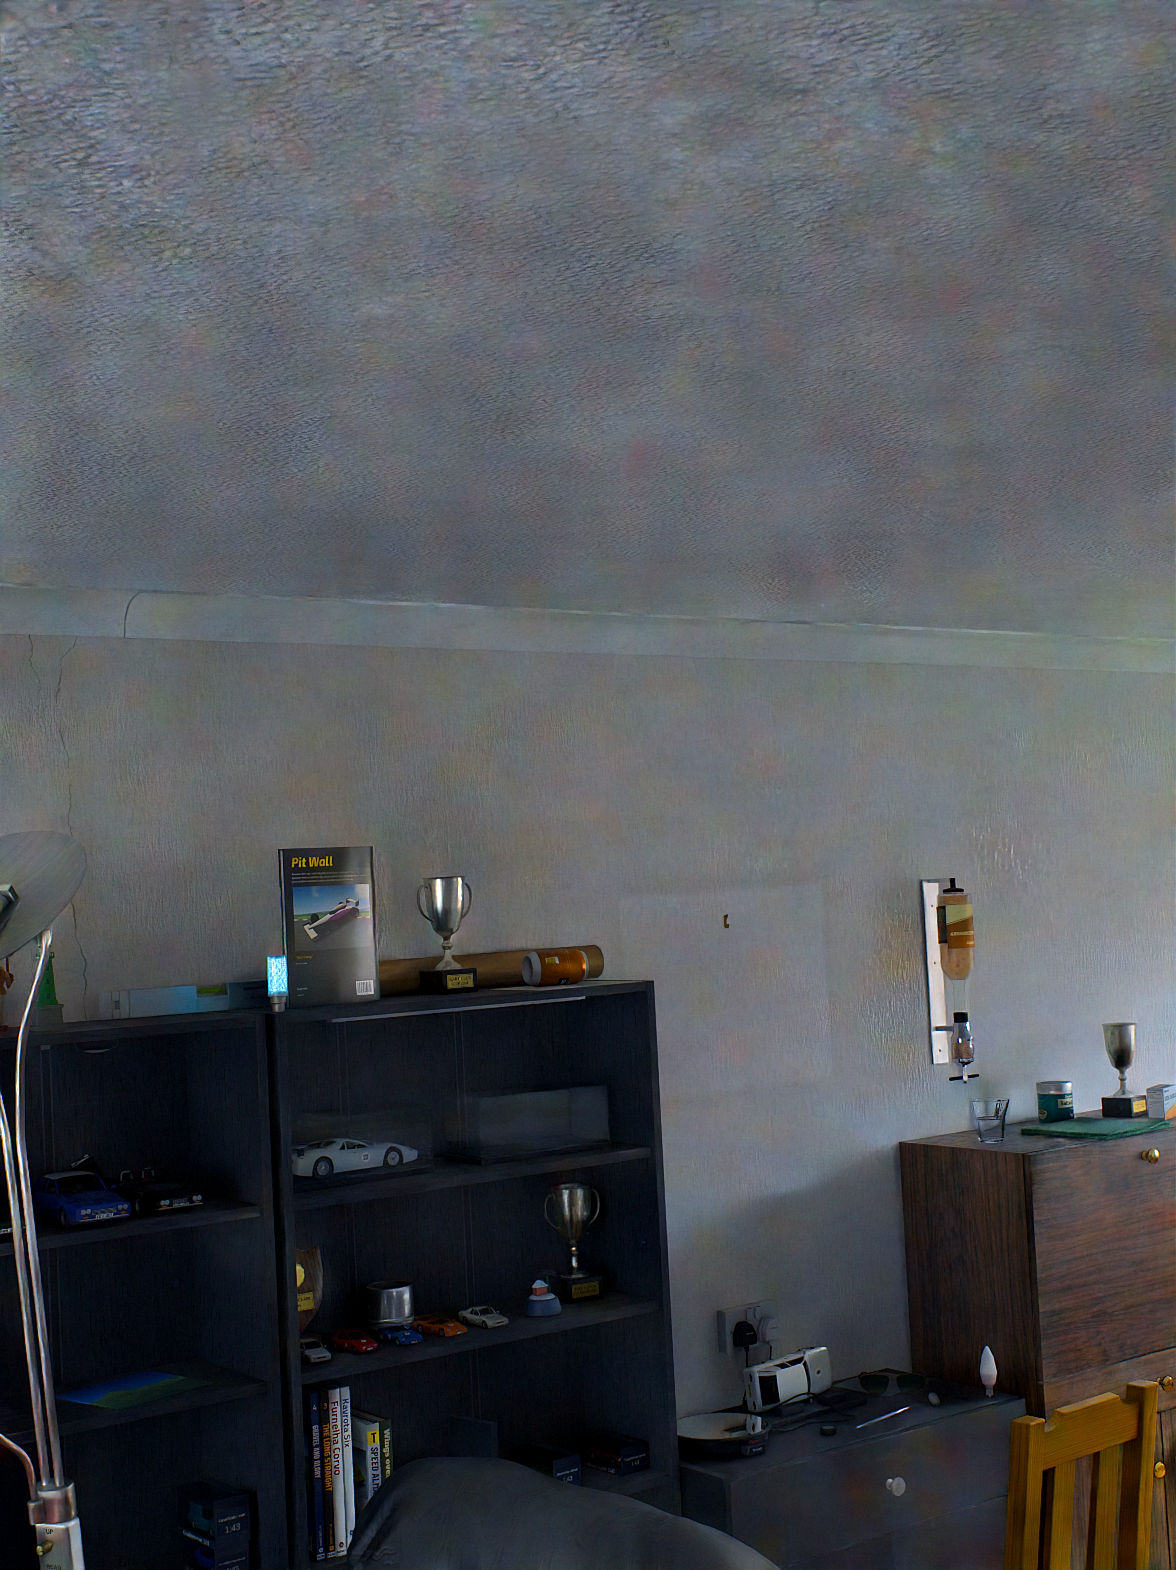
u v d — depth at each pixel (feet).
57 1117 11.431
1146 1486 11.877
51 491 8.888
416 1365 12.687
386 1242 12.621
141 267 5.842
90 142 4.871
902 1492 13.183
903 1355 15.222
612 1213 13.170
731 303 6.511
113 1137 11.618
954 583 13.212
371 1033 12.659
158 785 11.990
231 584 11.736
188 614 12.112
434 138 4.957
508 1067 13.244
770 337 6.947
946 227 5.848
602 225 5.676
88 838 11.711
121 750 11.868
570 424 8.104
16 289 5.988
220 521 9.785
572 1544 7.677
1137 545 11.995
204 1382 11.191
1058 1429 11.354
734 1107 14.419
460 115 4.819
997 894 16.168
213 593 12.017
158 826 11.972
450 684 13.248
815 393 7.790
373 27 4.306
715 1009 14.378
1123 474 9.752
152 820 11.953
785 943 14.809
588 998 13.347
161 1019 11.348
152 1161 11.748
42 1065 11.398
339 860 12.039
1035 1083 16.279
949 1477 13.584
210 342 6.658
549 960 12.803
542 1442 13.201
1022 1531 11.188
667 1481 12.745
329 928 11.952
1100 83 4.821
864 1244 15.066
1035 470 9.541
